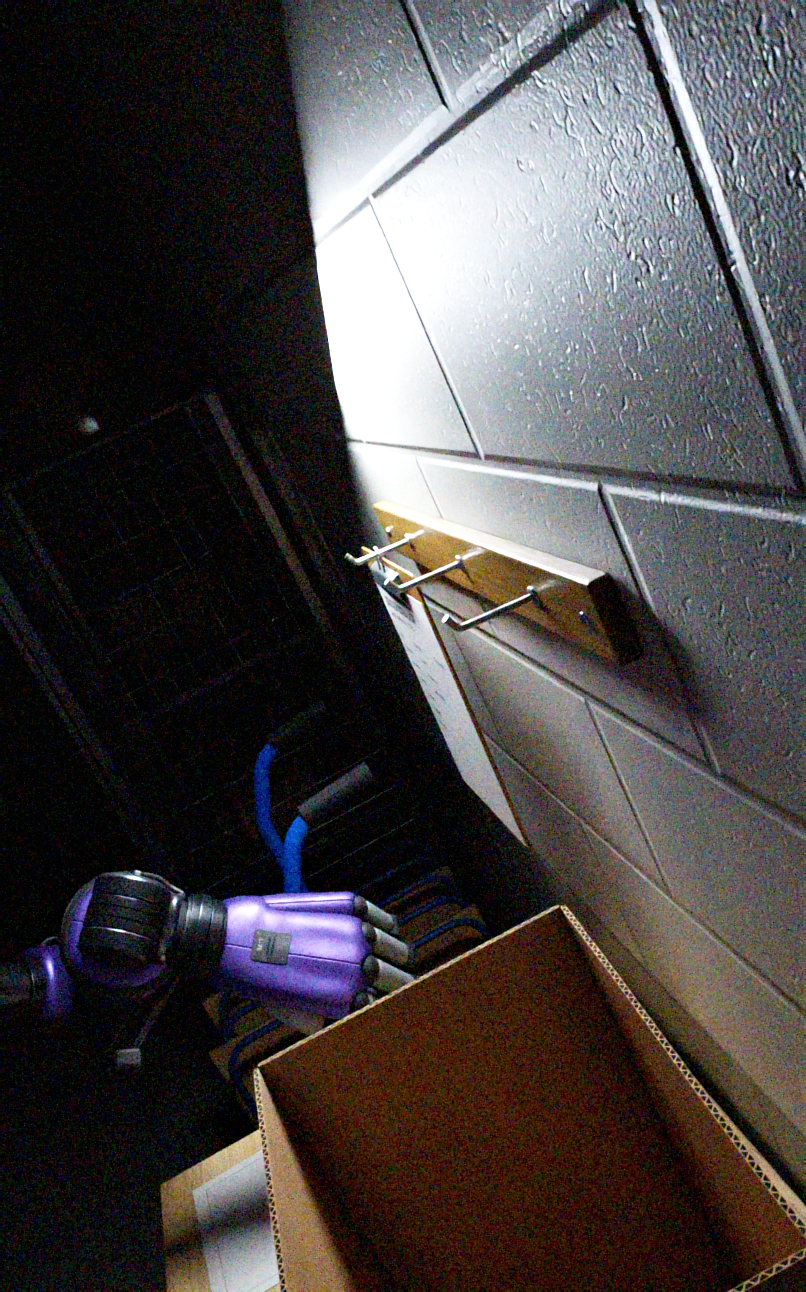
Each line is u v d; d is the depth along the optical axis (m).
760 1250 0.664
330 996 1.163
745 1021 0.908
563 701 0.943
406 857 3.420
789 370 0.397
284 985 1.170
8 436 5.831
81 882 4.975
